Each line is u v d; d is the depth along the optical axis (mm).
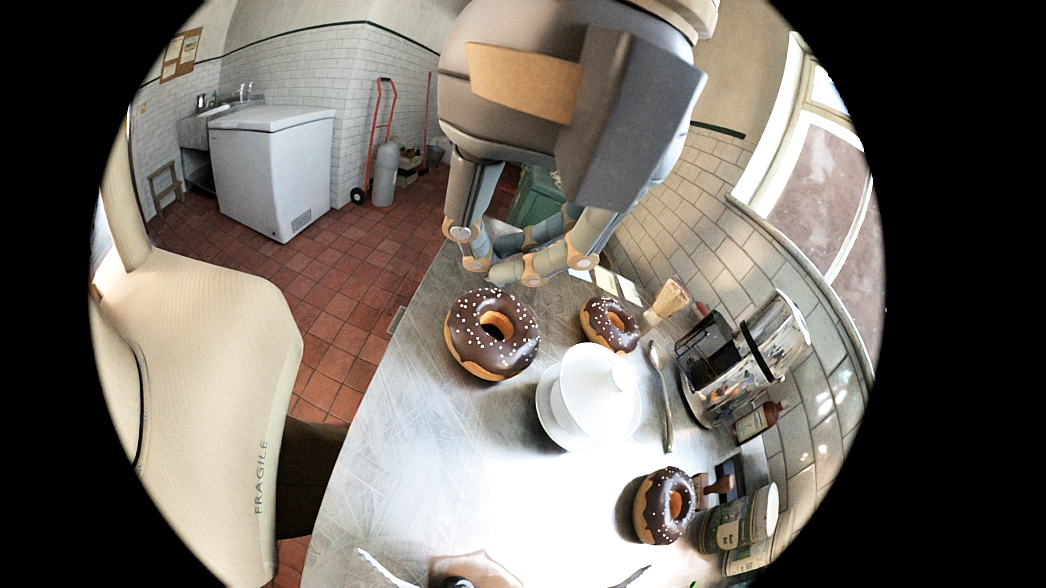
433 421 178
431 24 1339
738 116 390
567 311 345
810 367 136
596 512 145
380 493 120
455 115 52
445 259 333
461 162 72
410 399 185
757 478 140
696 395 266
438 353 228
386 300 1312
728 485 114
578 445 181
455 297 289
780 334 152
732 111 414
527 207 1114
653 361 330
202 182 1018
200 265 110
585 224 86
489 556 103
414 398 187
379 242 1632
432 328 246
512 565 98
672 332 427
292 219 1223
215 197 1224
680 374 321
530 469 170
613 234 1207
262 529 53
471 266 129
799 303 207
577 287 403
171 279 80
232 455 65
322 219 1584
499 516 132
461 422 186
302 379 820
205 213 1065
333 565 59
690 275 616
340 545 75
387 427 160
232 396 85
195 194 1103
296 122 863
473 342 205
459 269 328
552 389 206
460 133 55
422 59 1654
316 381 846
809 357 146
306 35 735
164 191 642
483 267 130
